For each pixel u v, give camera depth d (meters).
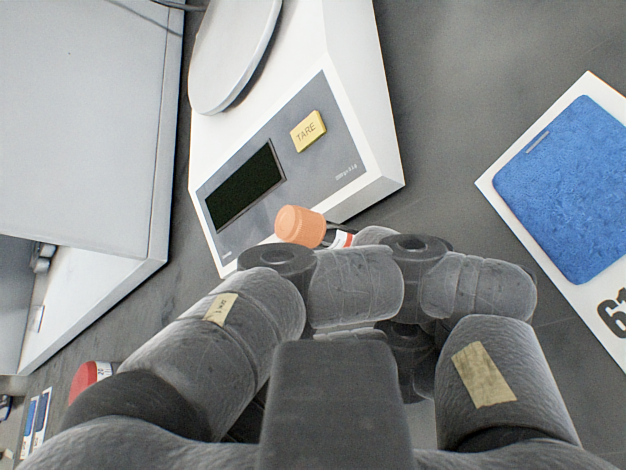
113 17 0.586
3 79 0.468
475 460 0.067
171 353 0.091
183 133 0.584
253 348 0.103
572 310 0.182
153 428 0.070
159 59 0.608
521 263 0.202
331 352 0.055
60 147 0.479
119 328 0.610
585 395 0.172
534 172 0.202
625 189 0.173
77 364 0.732
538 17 0.223
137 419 0.072
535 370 0.108
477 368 0.108
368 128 0.254
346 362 0.053
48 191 0.454
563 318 0.184
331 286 0.130
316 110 0.269
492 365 0.108
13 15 0.502
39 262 0.923
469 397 0.102
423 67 0.277
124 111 0.544
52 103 0.492
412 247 0.141
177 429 0.081
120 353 0.585
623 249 0.170
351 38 0.281
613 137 0.180
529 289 0.129
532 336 0.125
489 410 0.096
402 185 0.256
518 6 0.233
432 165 0.254
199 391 0.088
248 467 0.058
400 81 0.290
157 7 0.641
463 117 0.245
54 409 0.782
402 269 0.136
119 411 0.078
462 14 0.262
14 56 0.485
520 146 0.214
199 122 0.388
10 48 0.485
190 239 0.492
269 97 0.299
